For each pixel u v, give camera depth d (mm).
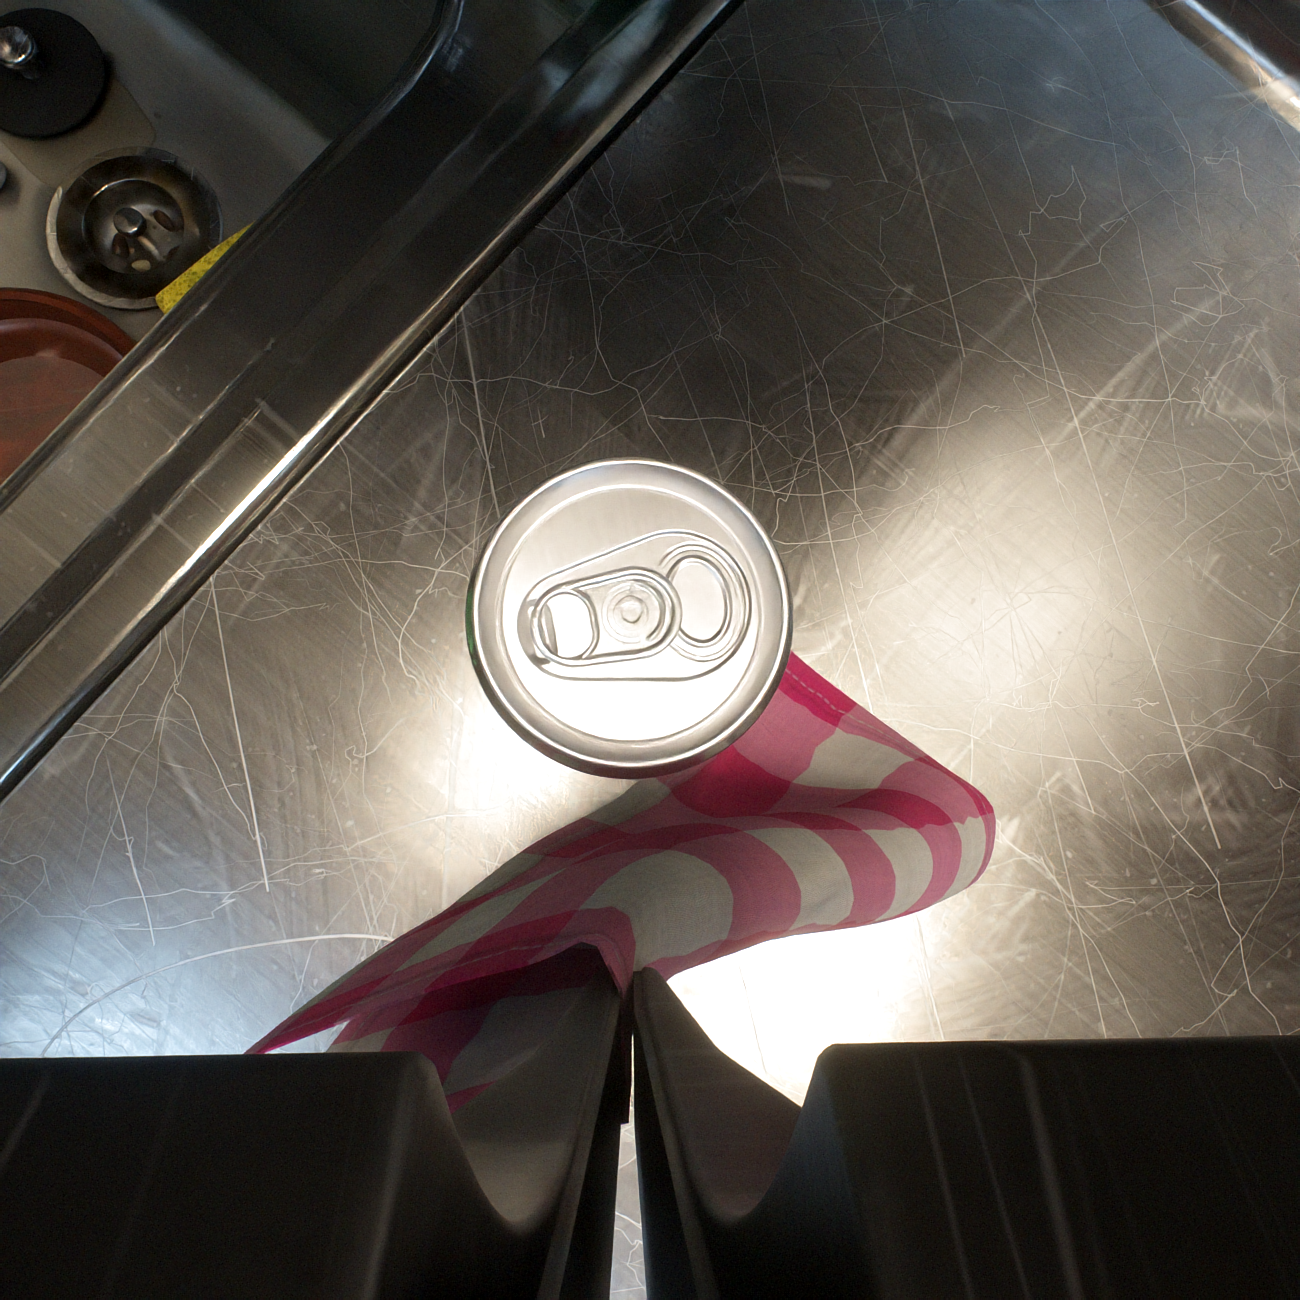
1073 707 313
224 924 295
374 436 309
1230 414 323
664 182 320
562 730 179
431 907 298
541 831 302
